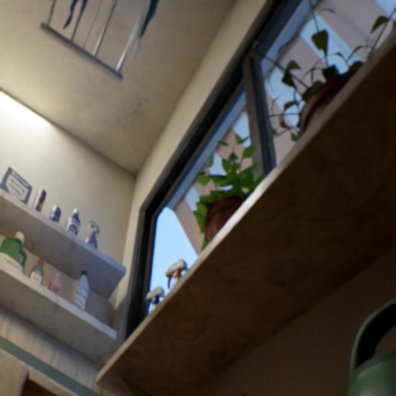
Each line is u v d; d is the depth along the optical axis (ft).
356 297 2.552
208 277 3.033
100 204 9.130
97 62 6.214
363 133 2.102
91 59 6.211
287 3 5.477
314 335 2.774
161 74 8.456
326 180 2.310
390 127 2.045
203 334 3.429
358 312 2.499
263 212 2.561
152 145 9.495
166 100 8.749
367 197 2.292
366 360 1.665
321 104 2.472
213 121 6.974
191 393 4.003
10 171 7.757
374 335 1.676
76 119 9.740
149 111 9.023
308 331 2.839
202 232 3.794
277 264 2.761
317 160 2.260
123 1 7.864
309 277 2.740
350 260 2.563
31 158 9.059
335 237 2.502
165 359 3.811
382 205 2.291
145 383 4.165
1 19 8.871
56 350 6.873
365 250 2.489
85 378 6.808
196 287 3.133
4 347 6.559
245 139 3.251
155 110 8.964
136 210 8.911
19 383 4.333
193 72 8.225
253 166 3.193
